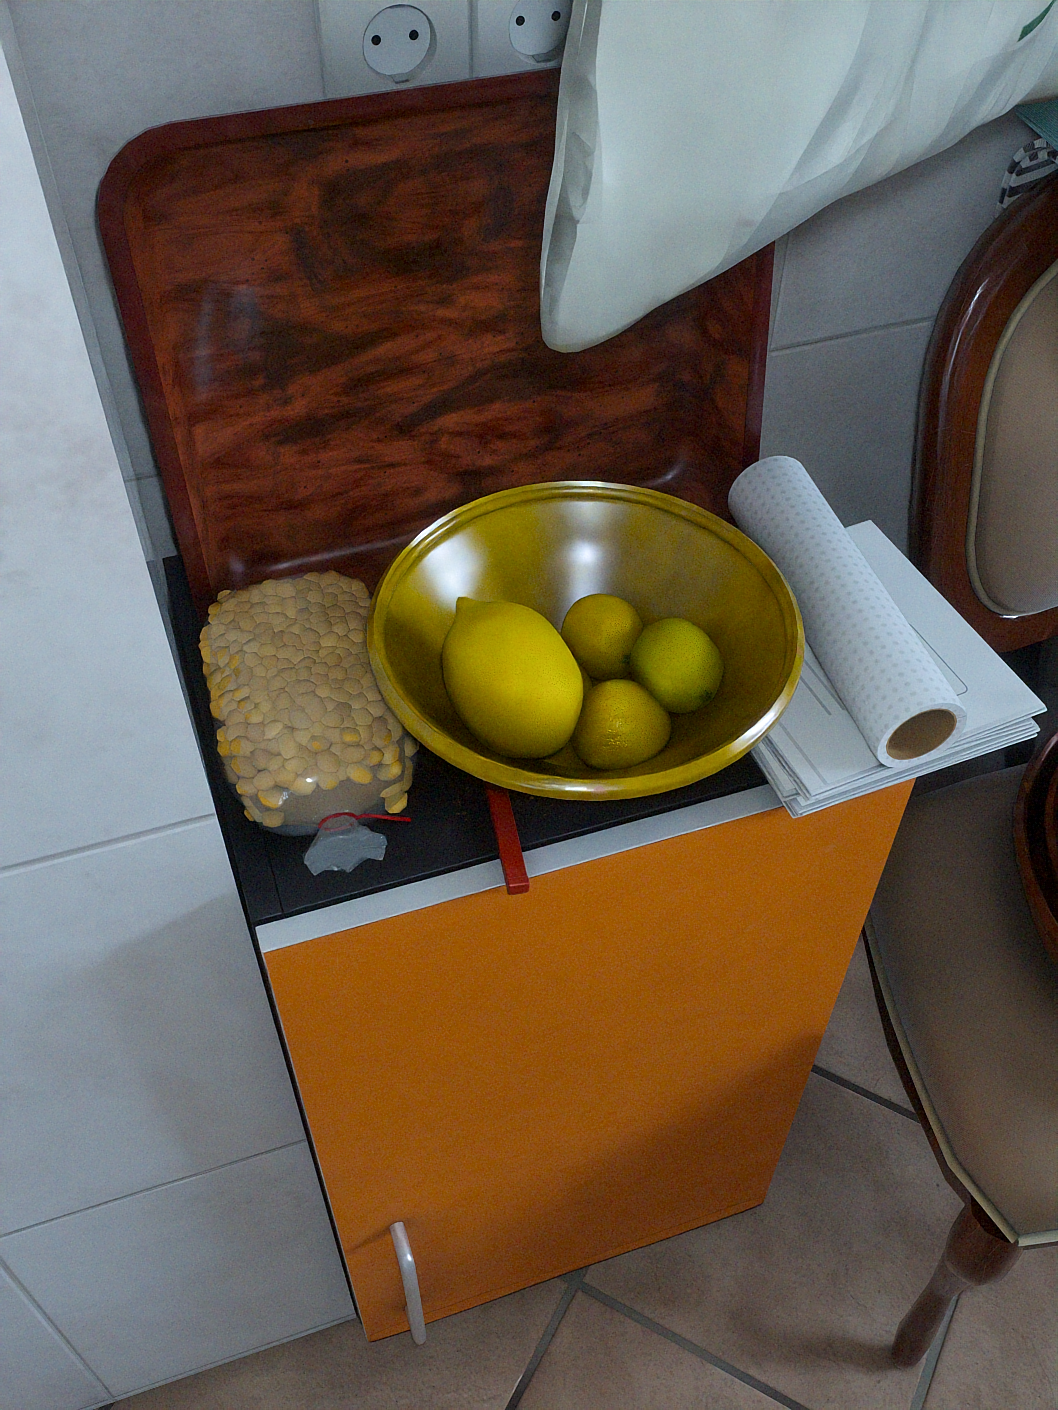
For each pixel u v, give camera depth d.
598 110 0.436
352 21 0.701
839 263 0.939
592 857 0.762
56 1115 0.855
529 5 0.736
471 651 0.736
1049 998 1.045
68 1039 0.798
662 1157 1.138
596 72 0.428
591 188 0.455
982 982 1.058
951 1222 1.369
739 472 0.900
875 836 0.851
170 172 0.721
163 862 0.708
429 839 0.767
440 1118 0.939
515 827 0.760
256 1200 1.042
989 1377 1.272
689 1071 1.024
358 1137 0.918
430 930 0.758
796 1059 1.078
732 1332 1.297
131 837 0.685
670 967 0.889
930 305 0.995
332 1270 1.197
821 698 0.807
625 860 0.773
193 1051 0.854
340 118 0.678
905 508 1.153
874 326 0.992
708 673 0.770
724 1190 1.253
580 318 0.489
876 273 0.956
